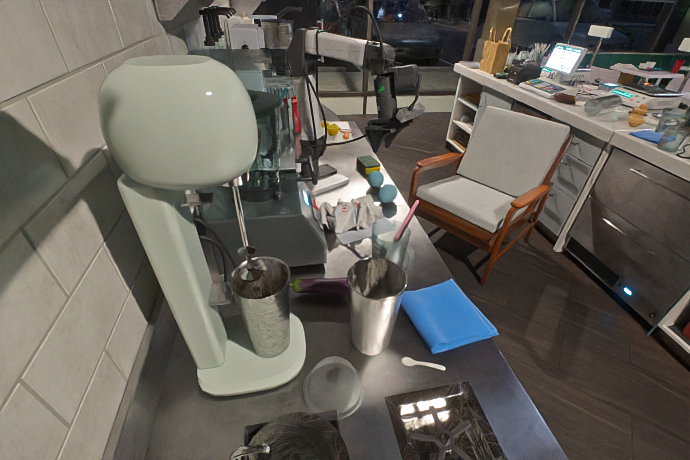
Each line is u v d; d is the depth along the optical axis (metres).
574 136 2.105
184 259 0.431
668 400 1.486
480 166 2.295
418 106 0.885
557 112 2.194
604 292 2.029
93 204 0.449
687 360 1.636
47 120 0.373
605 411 1.441
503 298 1.966
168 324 0.624
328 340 0.660
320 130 1.082
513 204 1.729
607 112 2.121
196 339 0.523
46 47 0.380
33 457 0.309
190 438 0.509
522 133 2.124
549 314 1.877
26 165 0.336
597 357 1.659
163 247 0.411
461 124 3.490
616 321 1.848
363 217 0.953
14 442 0.290
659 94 2.120
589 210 2.048
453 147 3.740
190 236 0.451
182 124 0.310
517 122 2.144
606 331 1.791
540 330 1.785
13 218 0.314
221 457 0.490
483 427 0.534
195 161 0.332
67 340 0.373
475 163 2.319
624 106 2.258
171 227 0.399
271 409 0.549
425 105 4.857
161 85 0.299
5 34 0.322
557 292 2.018
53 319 0.354
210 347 0.541
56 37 0.400
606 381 1.555
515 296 1.981
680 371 1.606
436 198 2.035
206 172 0.344
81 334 0.398
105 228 0.473
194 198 0.421
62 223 0.383
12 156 0.319
